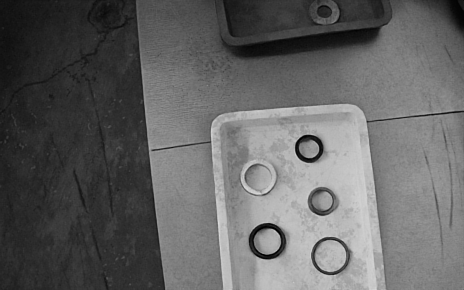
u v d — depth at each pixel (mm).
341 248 746
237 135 759
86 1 1707
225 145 754
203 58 775
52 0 1705
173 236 745
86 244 1618
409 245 753
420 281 748
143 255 1619
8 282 1597
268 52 778
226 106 767
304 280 739
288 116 743
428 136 771
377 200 759
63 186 1635
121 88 1675
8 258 1605
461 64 786
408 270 749
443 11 795
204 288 738
